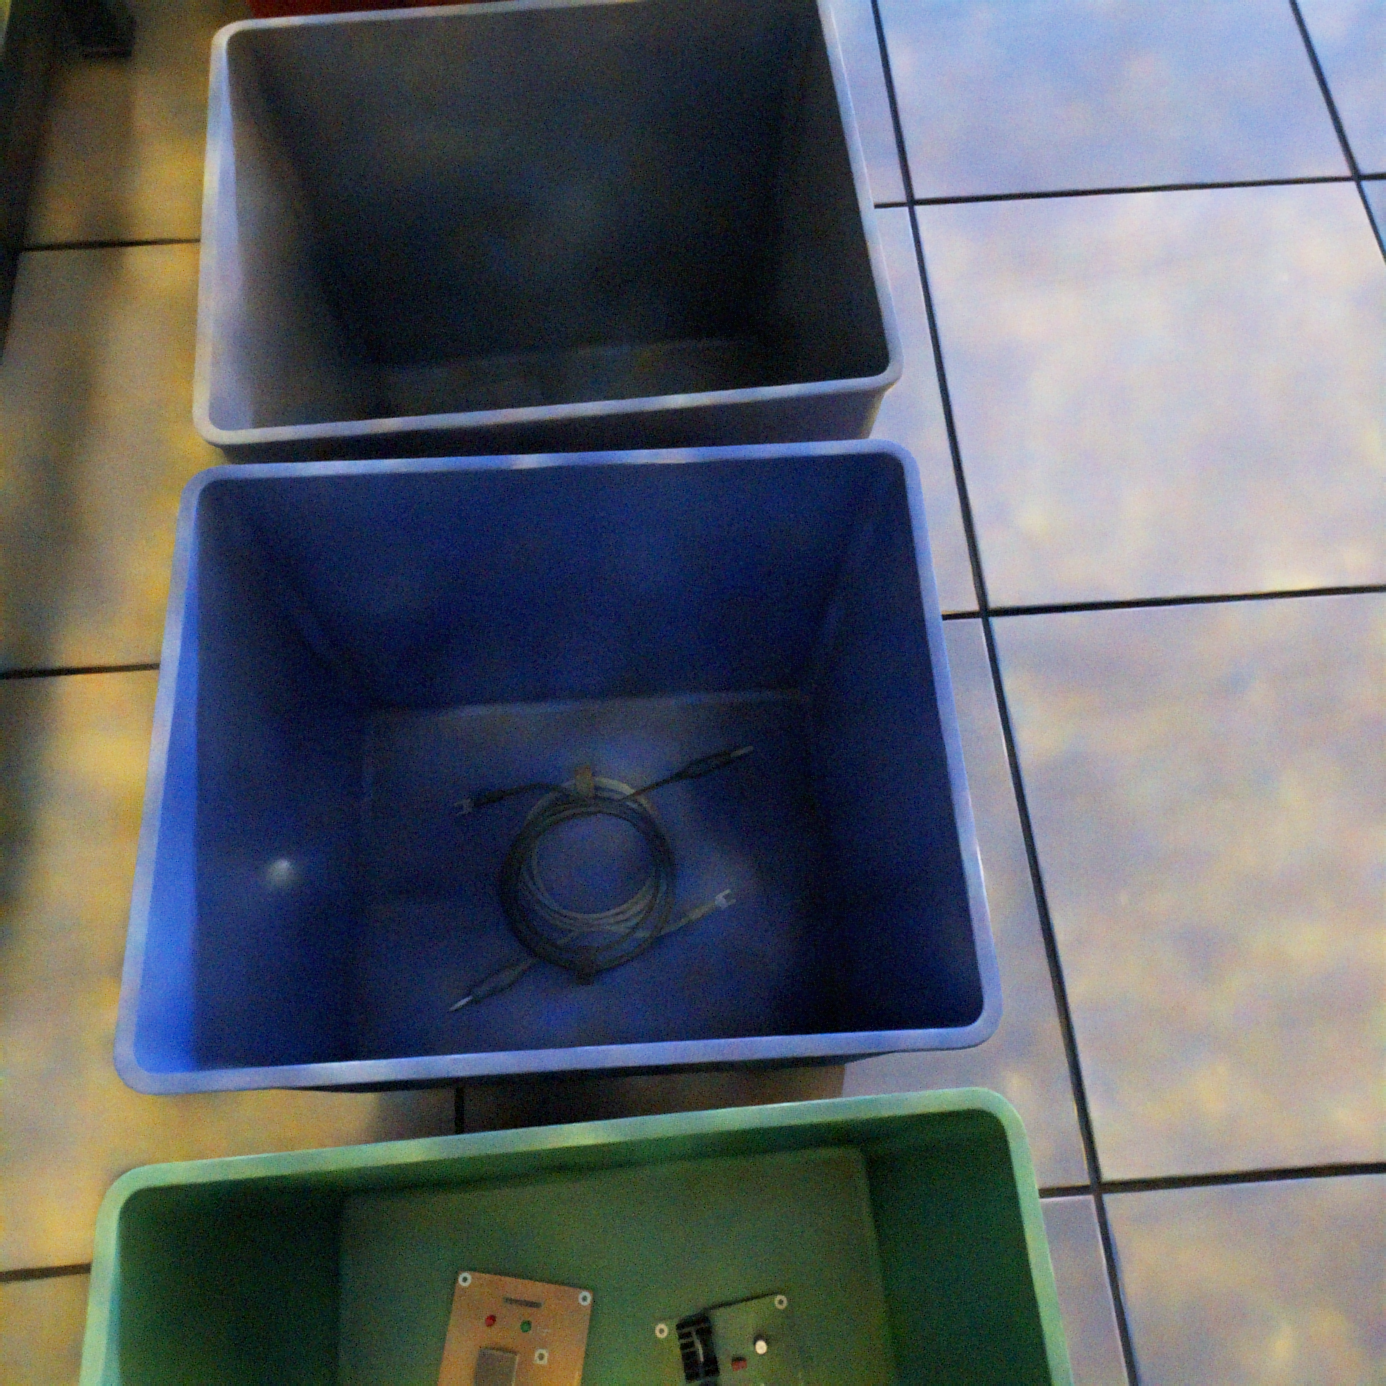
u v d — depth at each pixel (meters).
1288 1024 0.683
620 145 0.695
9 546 0.796
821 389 0.524
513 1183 0.645
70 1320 0.625
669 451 0.512
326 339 0.741
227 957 0.508
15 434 0.829
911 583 0.501
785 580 0.616
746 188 0.735
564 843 0.716
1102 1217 0.646
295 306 0.679
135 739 0.745
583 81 0.654
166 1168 0.404
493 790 0.729
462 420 0.518
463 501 0.531
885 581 0.547
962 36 0.976
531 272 0.780
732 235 0.769
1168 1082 0.670
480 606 0.625
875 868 0.592
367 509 0.533
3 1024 0.680
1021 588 0.787
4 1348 0.620
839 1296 0.626
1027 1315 0.401
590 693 0.741
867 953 0.620
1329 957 0.697
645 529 0.561
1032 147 0.931
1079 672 0.764
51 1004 0.685
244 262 0.594
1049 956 0.698
